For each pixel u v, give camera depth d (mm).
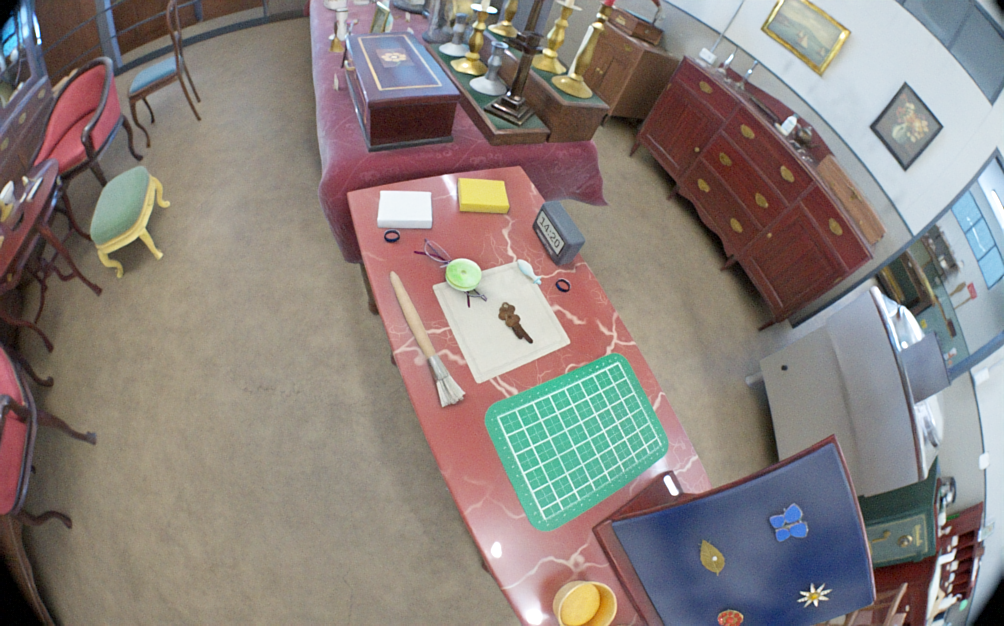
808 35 1169
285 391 1015
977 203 1505
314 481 899
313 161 1579
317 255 1316
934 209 839
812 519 186
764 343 1789
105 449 600
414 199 521
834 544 162
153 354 875
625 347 506
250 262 1206
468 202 547
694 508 274
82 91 624
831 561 159
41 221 408
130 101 998
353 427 1030
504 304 486
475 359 434
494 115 727
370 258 469
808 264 1427
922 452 481
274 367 1042
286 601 647
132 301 921
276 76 1950
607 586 316
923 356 579
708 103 1673
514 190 622
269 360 1048
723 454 1321
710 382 1515
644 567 306
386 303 441
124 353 814
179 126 1470
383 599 756
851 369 906
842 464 181
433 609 778
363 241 481
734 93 1500
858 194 1094
